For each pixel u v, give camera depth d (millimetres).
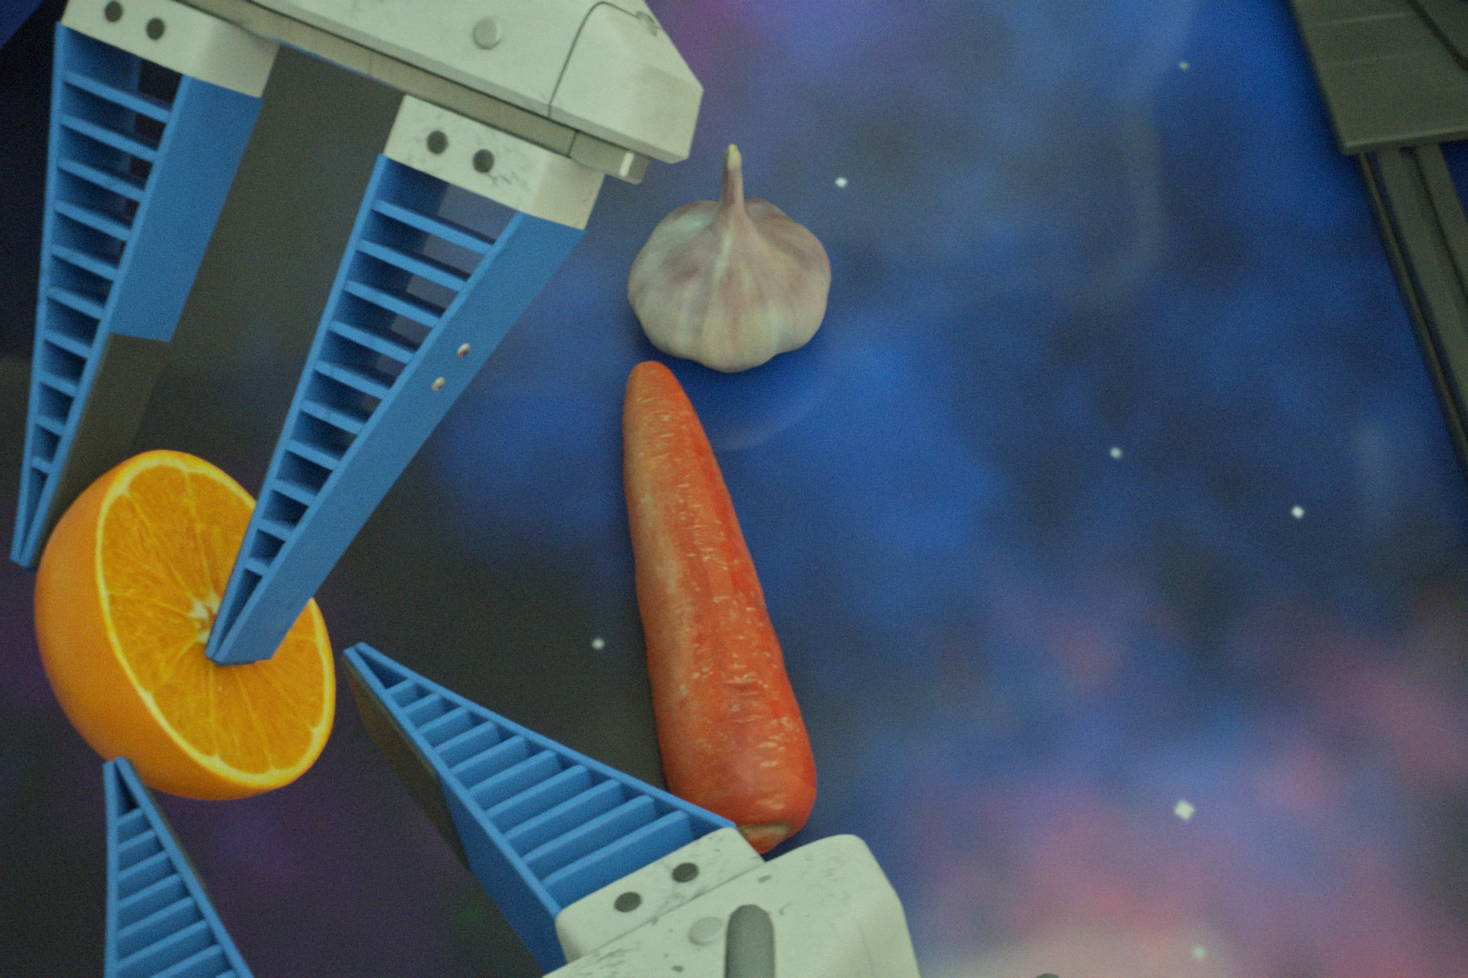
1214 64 906
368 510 560
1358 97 864
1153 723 782
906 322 855
